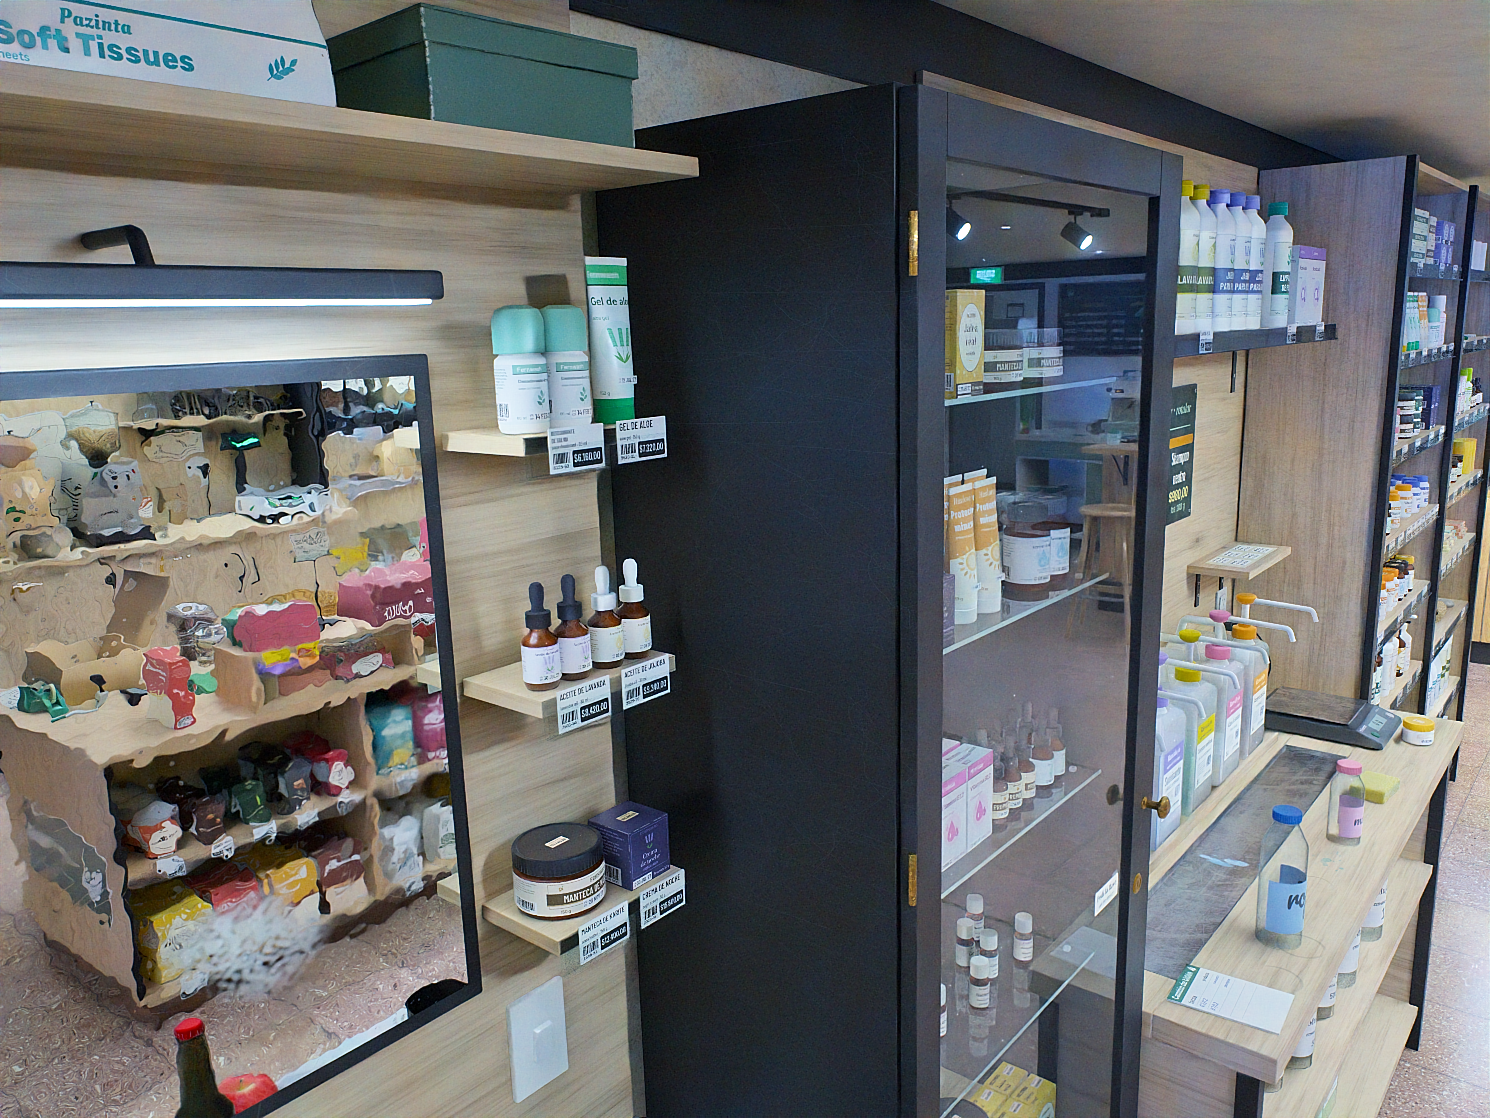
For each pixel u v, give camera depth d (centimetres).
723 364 103.9
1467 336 366.5
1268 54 194.3
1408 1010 275.3
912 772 98.8
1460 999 298.8
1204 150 243.1
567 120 87.7
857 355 94.3
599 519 119.1
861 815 102.9
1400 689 326.9
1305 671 287.9
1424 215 285.9
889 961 103.9
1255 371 282.8
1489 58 202.6
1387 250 259.9
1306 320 250.9
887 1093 107.0
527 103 84.9
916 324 90.6
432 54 78.7
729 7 124.1
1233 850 205.2
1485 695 529.9
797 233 96.0
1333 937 173.7
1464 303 327.6
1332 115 257.8
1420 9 167.7
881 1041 106.3
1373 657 277.9
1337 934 174.5
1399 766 237.5
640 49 116.3
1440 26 178.3
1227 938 174.3
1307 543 282.2
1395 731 254.8
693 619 112.3
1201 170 239.7
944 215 91.8
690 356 106.3
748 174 98.2
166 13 66.2
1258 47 188.9
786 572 103.5
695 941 120.8
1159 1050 157.1
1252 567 256.2
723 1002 119.7
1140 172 122.0
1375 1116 240.8
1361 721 252.9
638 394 111.6
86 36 63.0
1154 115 219.7
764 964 114.6
